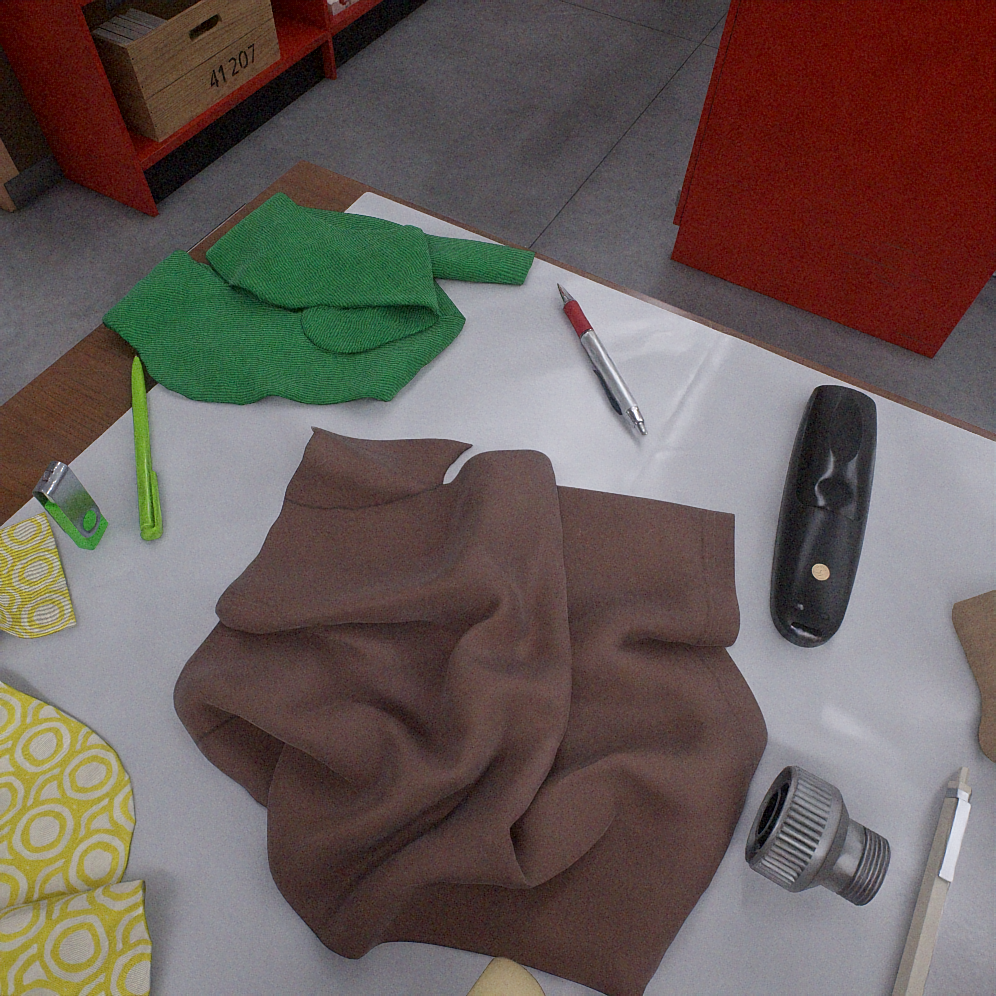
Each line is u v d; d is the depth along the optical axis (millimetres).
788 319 1809
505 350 516
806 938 333
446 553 406
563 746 370
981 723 383
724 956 328
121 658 390
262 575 408
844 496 432
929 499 462
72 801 347
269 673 364
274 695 350
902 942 333
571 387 500
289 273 524
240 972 318
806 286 1779
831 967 327
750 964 327
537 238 1935
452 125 2192
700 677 382
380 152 2109
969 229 1514
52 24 1589
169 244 1872
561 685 362
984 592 429
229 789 357
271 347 502
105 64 1751
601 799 345
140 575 415
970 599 408
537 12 2568
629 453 472
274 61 2075
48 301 1752
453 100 2262
